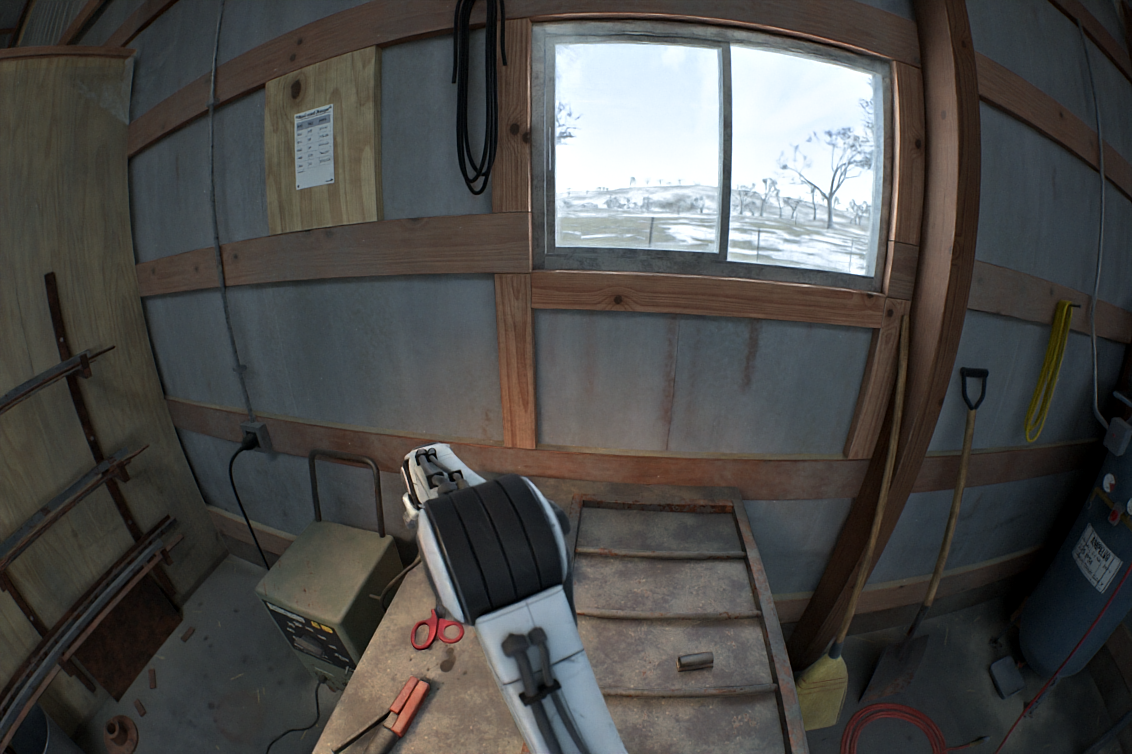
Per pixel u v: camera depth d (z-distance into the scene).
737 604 0.717
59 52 0.416
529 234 0.953
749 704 0.512
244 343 1.226
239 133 0.962
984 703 0.751
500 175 0.909
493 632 0.170
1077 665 0.442
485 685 0.574
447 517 0.183
